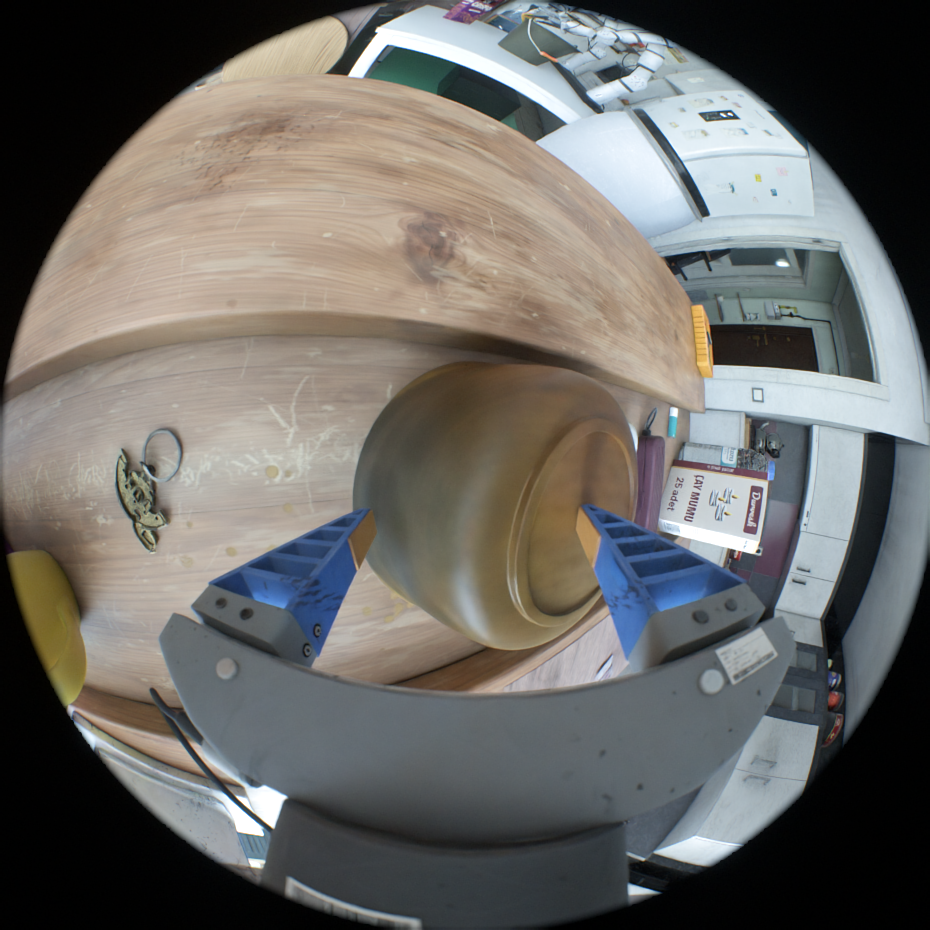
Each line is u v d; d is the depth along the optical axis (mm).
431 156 101
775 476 1303
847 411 453
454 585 98
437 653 190
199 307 64
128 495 69
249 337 104
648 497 309
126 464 67
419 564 107
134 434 71
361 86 51
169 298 53
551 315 165
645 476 310
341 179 81
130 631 58
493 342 153
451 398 121
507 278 142
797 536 991
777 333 1702
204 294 64
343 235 91
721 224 836
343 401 138
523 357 187
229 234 61
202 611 51
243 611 55
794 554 964
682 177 296
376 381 146
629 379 234
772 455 1072
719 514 318
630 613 65
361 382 142
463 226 122
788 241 462
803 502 993
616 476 138
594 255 191
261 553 120
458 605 100
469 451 98
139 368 67
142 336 54
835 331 857
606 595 84
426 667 186
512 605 107
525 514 98
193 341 86
